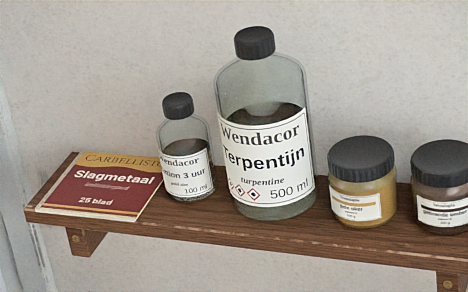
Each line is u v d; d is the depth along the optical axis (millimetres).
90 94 1170
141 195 1119
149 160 1169
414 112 1051
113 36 1123
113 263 1280
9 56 1181
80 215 1114
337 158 1027
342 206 1032
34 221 1141
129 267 1275
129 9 1101
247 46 999
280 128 1014
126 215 1095
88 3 1113
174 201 1115
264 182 1039
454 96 1029
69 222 1126
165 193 1128
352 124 1080
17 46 1170
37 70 1177
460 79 1018
